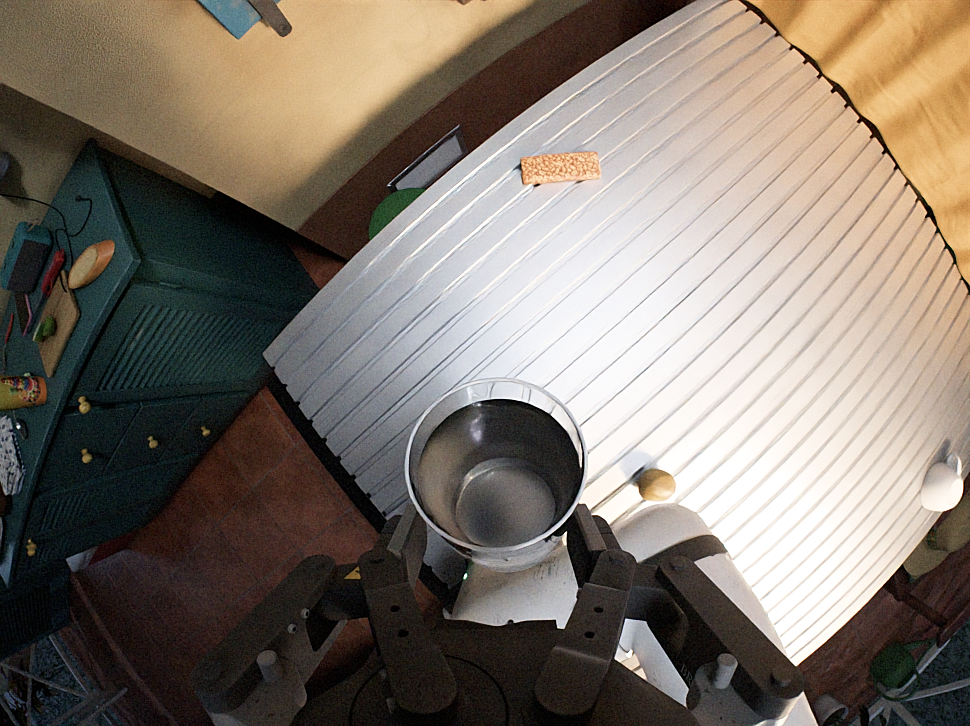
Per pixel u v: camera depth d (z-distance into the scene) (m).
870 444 0.472
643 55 0.507
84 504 0.875
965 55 0.179
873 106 0.409
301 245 1.376
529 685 0.066
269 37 0.444
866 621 1.071
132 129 0.399
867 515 0.473
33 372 0.565
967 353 0.422
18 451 0.585
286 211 0.839
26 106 0.353
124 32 0.273
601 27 0.936
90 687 1.858
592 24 0.900
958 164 0.313
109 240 0.504
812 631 0.484
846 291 0.472
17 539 0.634
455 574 0.559
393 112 0.800
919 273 0.441
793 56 0.461
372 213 1.109
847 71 0.410
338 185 0.898
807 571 0.488
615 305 0.530
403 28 0.595
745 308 0.512
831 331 0.479
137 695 1.717
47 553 0.838
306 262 1.374
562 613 0.299
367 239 1.216
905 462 0.455
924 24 0.211
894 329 0.460
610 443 0.535
